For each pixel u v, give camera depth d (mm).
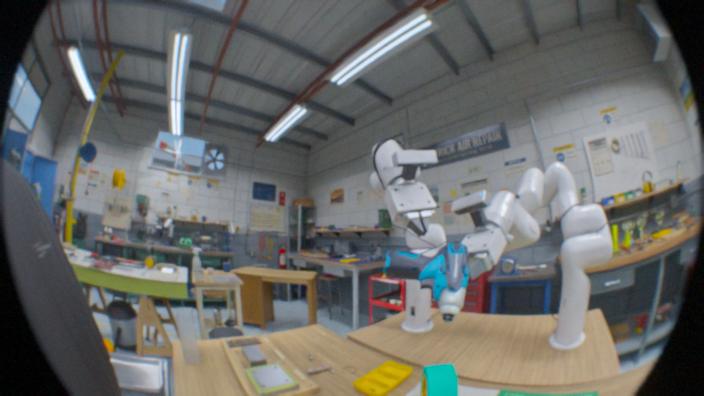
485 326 581
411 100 2880
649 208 506
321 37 1974
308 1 1513
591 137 1099
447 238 2215
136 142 2421
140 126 2483
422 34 1494
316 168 4502
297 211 4468
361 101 3205
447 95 2445
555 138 1430
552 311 1159
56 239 63
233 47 1930
